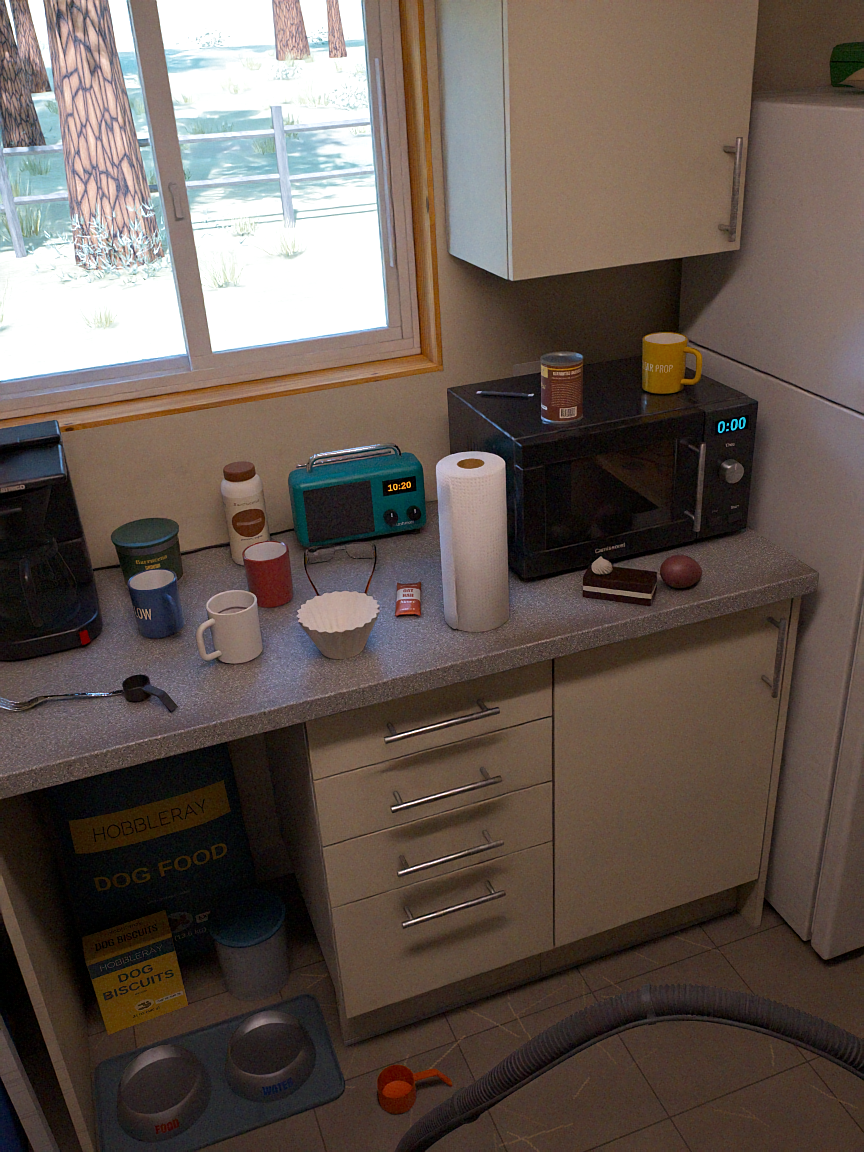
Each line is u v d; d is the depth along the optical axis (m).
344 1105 1.977
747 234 1.896
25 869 1.812
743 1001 1.036
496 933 2.013
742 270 1.932
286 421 2.038
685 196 1.786
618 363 2.108
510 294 2.088
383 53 1.903
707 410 1.838
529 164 1.667
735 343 2.000
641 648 1.829
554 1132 1.906
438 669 1.644
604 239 1.768
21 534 1.672
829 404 1.784
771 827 2.168
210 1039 2.120
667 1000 1.053
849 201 1.640
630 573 1.795
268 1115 1.963
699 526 1.885
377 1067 2.046
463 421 1.978
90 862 2.132
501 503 1.647
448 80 1.818
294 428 2.050
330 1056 2.069
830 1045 1.014
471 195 1.829
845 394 1.741
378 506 2.015
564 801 1.924
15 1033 2.165
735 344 2.000
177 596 1.766
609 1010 1.069
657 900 2.140
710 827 2.100
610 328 2.200
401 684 1.631
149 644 1.755
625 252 1.791
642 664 1.846
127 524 1.937
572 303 2.144
